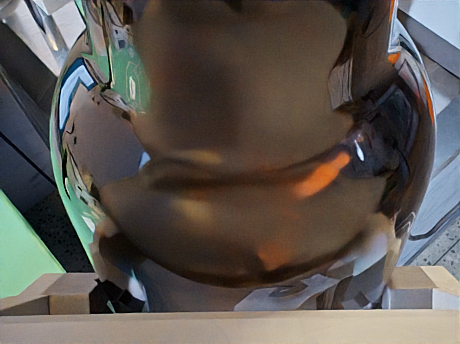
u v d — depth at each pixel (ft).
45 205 4.693
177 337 0.244
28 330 0.257
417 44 2.193
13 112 3.902
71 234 4.556
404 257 3.453
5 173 4.229
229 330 0.249
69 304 0.390
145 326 0.256
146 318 0.266
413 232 3.049
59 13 2.425
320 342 0.235
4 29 2.427
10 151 4.119
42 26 2.214
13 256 1.635
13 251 1.642
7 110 3.855
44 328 0.258
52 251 4.499
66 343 0.243
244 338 0.241
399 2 2.112
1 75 3.283
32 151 4.270
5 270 1.617
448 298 0.365
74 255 4.470
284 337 0.241
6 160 4.150
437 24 2.035
